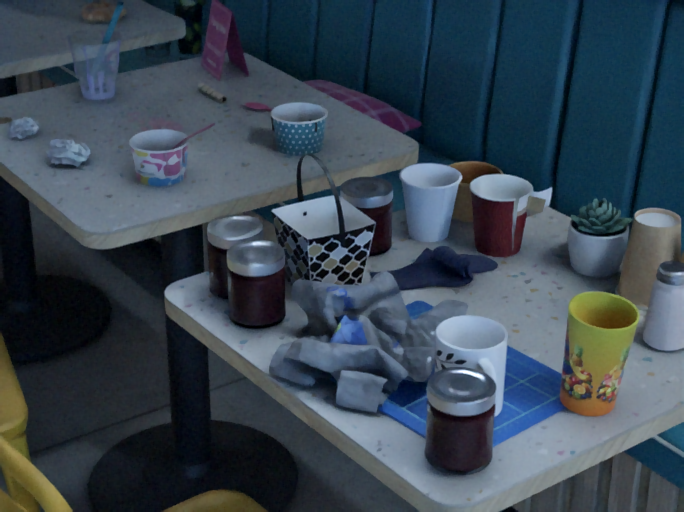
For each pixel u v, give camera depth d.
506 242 1.991
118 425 2.962
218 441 2.859
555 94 2.804
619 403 1.665
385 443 1.588
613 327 1.647
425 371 1.693
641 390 1.690
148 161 2.201
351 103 3.104
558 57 2.777
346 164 2.304
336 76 3.399
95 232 2.073
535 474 1.537
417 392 1.678
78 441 2.909
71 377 3.132
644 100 2.620
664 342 1.761
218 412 3.008
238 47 2.667
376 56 3.255
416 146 2.374
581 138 2.761
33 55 2.787
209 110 2.521
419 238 2.047
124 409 3.017
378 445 1.585
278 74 2.694
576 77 2.746
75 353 3.225
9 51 2.808
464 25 2.988
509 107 2.916
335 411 1.646
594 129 2.729
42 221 3.852
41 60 2.789
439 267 1.953
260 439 2.879
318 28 3.435
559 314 1.857
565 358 1.628
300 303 1.799
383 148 2.365
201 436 2.691
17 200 3.186
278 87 2.629
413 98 3.169
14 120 2.405
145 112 2.510
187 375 2.622
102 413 3.003
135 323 3.350
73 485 2.773
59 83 3.723
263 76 2.683
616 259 1.935
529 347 1.780
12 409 2.197
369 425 1.621
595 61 2.698
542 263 1.989
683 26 2.510
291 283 1.921
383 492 2.757
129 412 3.007
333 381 1.704
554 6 2.763
